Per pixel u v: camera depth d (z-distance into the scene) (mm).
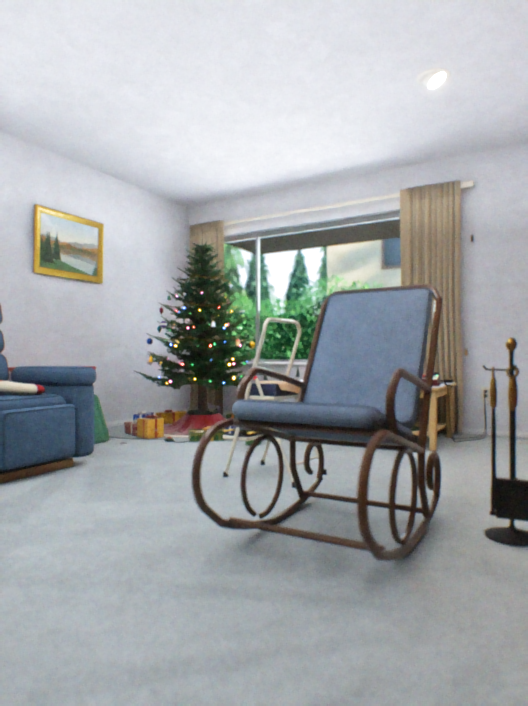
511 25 2662
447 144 4159
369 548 1379
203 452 1613
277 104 3491
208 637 1217
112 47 2842
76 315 4503
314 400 2188
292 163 4560
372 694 1011
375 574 1566
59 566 1632
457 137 4026
